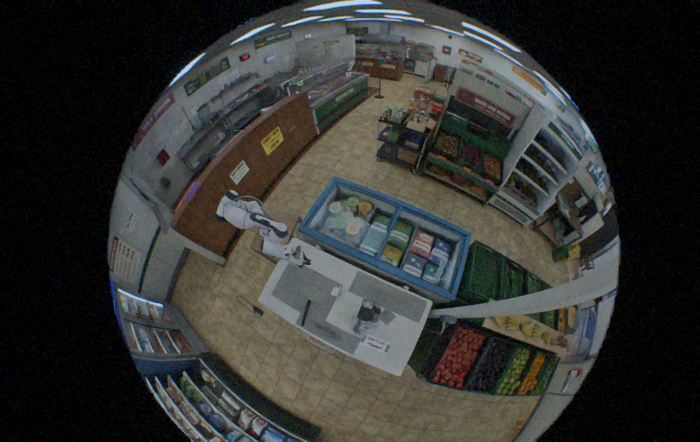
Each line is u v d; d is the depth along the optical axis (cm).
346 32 383.8
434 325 161.0
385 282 135.6
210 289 216.0
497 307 63.6
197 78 121.5
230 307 208.4
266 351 190.4
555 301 31.3
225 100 268.5
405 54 454.5
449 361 121.8
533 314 125.6
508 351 118.0
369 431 152.6
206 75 141.2
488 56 261.1
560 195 172.5
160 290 174.4
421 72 489.5
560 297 29.5
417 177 282.6
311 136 302.5
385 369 112.9
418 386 176.4
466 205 264.7
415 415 160.3
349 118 350.6
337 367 187.0
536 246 239.9
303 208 261.5
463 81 154.9
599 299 151.6
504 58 212.1
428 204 263.6
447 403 163.7
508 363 108.1
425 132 206.8
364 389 176.9
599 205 92.4
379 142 315.1
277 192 274.0
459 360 120.5
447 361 122.1
